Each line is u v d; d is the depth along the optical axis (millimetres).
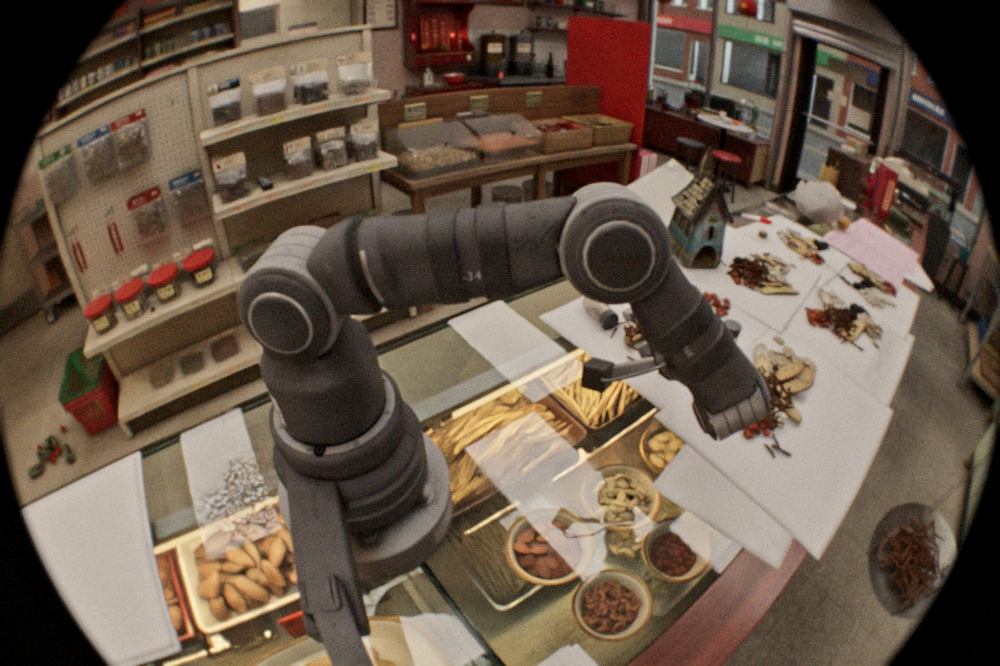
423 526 369
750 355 624
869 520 1276
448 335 2194
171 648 263
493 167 2075
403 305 253
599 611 504
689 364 256
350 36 1599
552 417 752
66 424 1548
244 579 479
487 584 698
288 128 1689
